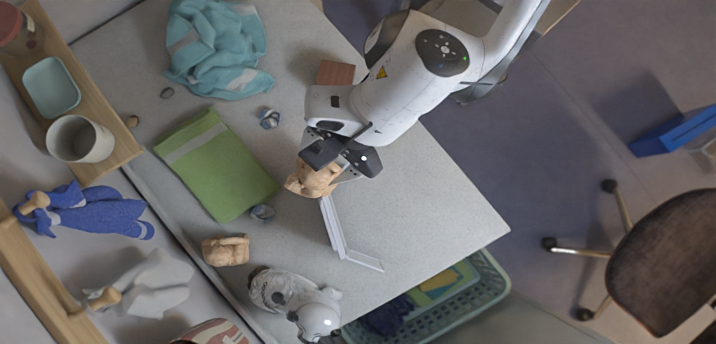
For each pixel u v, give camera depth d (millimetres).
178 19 1118
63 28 1135
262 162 1179
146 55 1199
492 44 697
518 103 2102
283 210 1171
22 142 802
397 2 1576
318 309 924
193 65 1138
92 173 906
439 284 1909
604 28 2130
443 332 1785
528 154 2086
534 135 2092
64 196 645
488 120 2096
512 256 2054
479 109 2100
